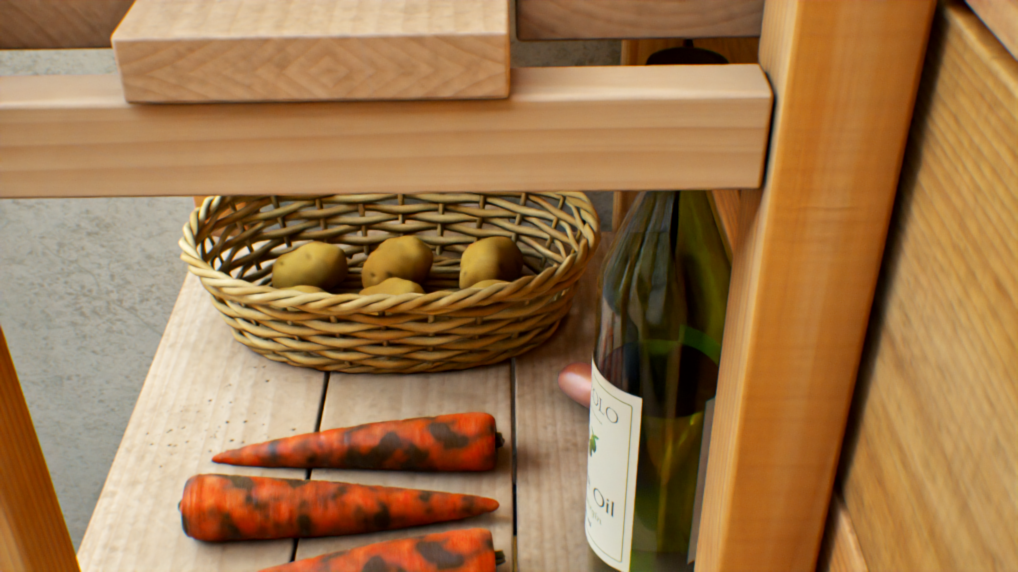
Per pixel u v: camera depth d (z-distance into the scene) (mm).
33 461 467
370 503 606
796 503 431
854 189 354
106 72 870
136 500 642
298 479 615
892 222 378
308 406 703
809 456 418
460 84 336
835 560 447
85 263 971
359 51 331
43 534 476
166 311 998
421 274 773
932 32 340
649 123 346
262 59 333
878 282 393
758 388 400
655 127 347
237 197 779
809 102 337
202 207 753
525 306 693
